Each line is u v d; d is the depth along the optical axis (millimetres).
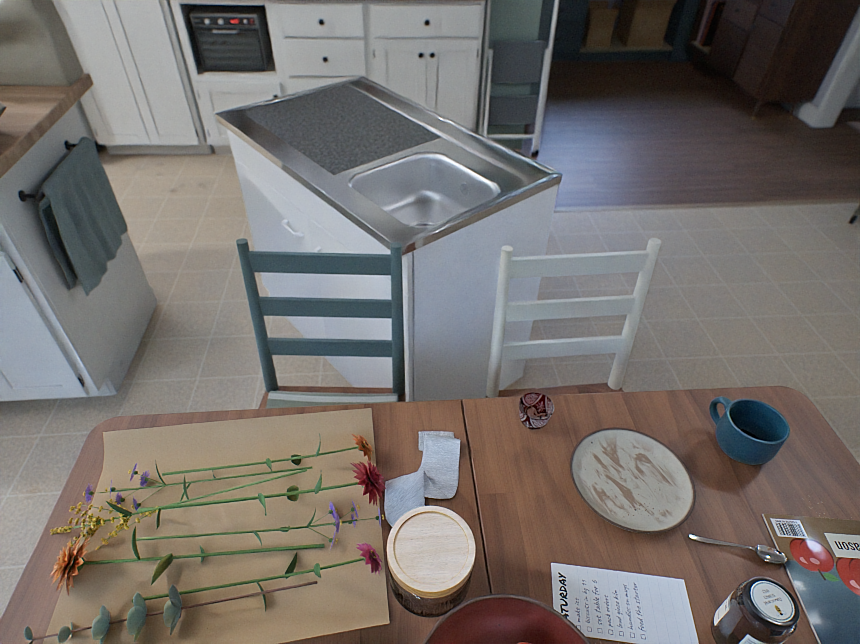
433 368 1752
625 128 3959
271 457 1032
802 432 1103
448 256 1502
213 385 2150
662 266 2771
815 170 3527
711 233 2994
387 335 1682
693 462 1046
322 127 1869
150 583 866
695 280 2693
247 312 2461
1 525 1734
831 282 2698
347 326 1894
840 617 851
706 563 908
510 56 3267
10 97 1800
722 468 1038
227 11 3072
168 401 2090
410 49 3131
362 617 821
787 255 2856
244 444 1042
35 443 1948
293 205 1811
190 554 884
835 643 825
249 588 863
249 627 819
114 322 2112
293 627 812
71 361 1880
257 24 3062
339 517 948
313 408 1120
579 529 944
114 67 3099
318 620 823
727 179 3432
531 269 1314
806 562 910
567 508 971
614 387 1570
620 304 1407
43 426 2000
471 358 1876
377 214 1468
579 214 3115
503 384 2142
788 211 3168
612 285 2653
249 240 2866
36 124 1670
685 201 3235
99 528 930
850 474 1037
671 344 2366
